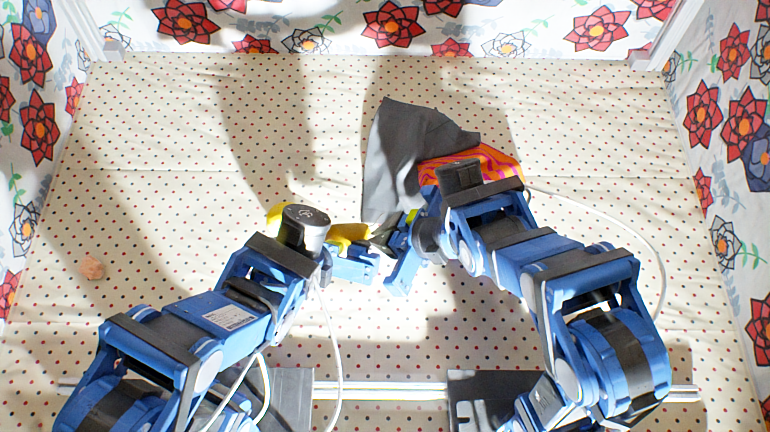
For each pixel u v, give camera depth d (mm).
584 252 519
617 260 475
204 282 891
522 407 614
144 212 948
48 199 957
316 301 880
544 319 480
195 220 943
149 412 439
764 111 816
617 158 1017
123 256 910
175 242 923
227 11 1034
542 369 836
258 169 993
